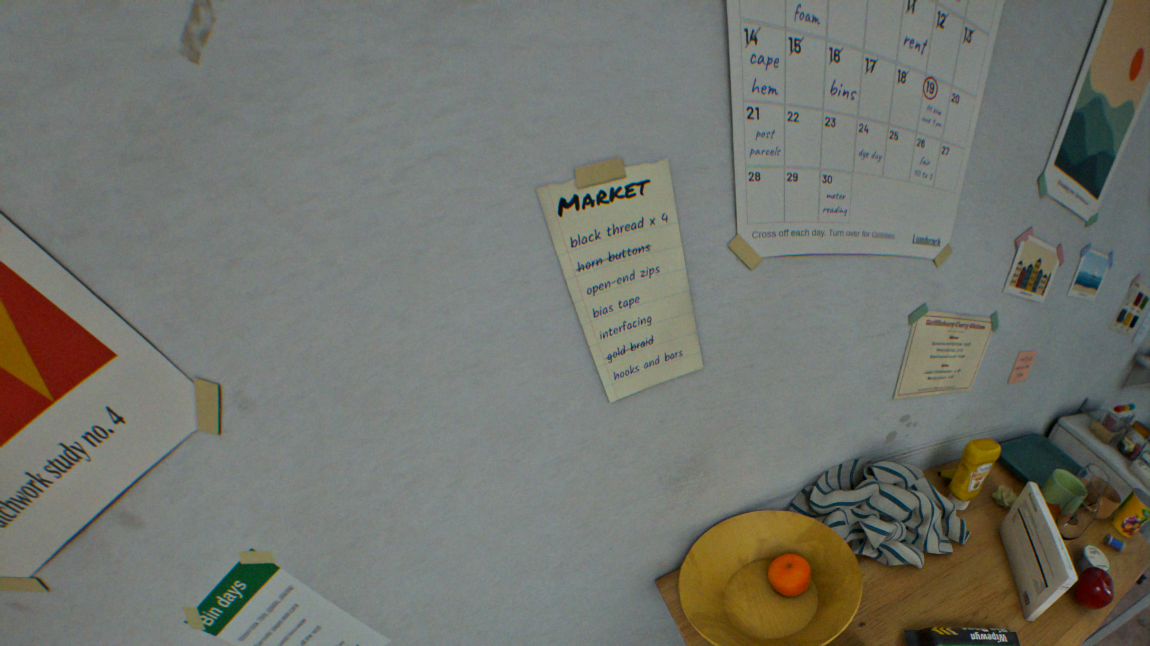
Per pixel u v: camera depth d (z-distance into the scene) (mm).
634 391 310
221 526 110
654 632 682
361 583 258
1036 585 518
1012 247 307
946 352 455
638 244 192
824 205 215
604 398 301
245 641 171
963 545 614
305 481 154
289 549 173
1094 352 604
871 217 238
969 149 174
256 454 109
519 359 222
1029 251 316
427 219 93
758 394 392
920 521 582
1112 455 710
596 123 96
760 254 244
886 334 389
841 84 111
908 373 465
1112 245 322
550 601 472
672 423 368
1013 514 582
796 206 209
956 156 182
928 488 594
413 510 255
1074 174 201
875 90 118
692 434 394
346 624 269
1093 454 739
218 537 111
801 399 428
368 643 308
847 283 306
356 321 110
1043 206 248
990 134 159
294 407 114
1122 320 523
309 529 180
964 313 398
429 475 244
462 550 327
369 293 104
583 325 229
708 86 97
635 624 630
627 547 482
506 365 219
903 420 553
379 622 304
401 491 233
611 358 269
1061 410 780
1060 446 815
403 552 276
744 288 271
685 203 177
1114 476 715
